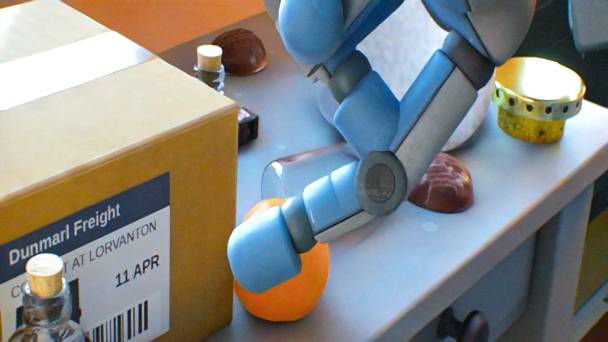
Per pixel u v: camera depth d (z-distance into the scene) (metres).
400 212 0.713
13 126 0.508
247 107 0.831
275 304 0.578
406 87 0.763
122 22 0.874
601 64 1.889
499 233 0.701
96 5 0.847
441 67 0.409
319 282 0.584
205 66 0.625
